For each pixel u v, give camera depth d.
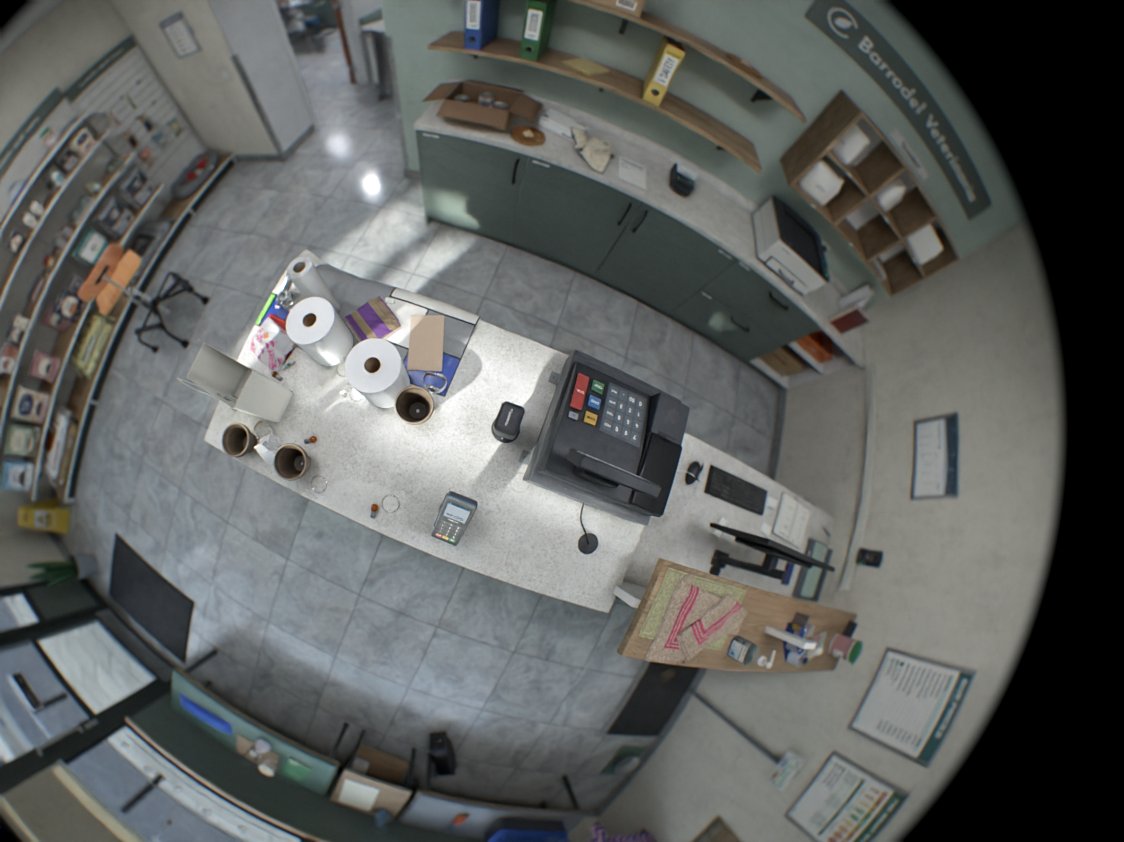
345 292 1.136
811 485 1.501
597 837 0.987
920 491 0.616
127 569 1.812
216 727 1.235
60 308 1.356
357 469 1.055
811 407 1.668
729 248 1.246
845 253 1.006
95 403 1.980
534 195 1.586
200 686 1.343
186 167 2.063
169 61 0.972
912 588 0.491
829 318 1.201
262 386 0.896
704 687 1.601
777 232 1.047
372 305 1.117
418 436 1.072
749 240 1.252
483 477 1.056
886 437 0.939
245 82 1.382
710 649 0.798
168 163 1.873
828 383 1.523
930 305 0.565
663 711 1.664
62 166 0.827
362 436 1.070
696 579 0.832
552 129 1.303
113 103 0.908
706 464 1.245
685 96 0.892
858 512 1.040
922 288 0.610
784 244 1.032
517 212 1.770
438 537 0.927
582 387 0.934
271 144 2.122
